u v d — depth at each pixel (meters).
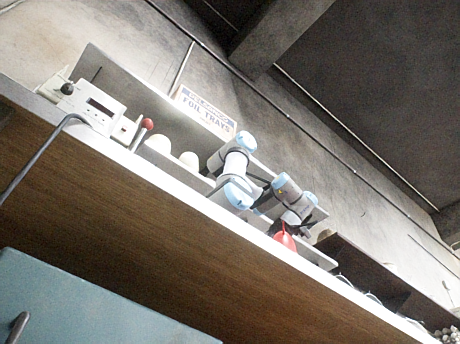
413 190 4.041
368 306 0.849
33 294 0.444
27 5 1.554
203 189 1.291
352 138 3.612
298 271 0.778
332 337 0.986
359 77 3.163
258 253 0.742
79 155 0.589
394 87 3.207
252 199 0.893
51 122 0.526
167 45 2.220
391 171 3.873
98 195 0.652
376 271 1.996
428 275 3.068
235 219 0.692
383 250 2.706
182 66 2.158
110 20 1.938
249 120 2.407
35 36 1.480
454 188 3.981
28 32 1.465
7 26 1.406
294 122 2.926
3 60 1.299
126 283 0.859
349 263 1.961
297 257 0.762
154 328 0.533
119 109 0.973
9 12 1.457
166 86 1.944
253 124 2.414
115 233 0.727
